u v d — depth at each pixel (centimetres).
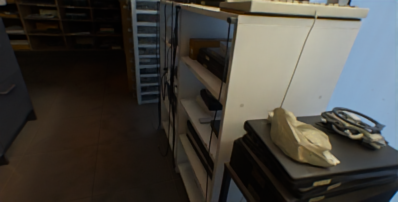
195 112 95.1
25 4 296.6
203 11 63.5
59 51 339.1
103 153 141.6
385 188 44.9
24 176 120.2
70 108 191.6
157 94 219.6
